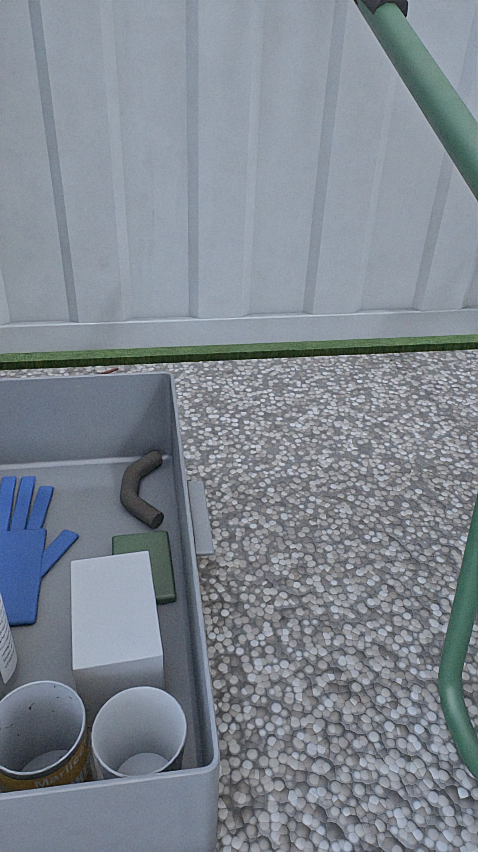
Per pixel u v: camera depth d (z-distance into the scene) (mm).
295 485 876
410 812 552
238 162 940
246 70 872
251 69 872
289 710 621
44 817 440
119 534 789
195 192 959
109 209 953
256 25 846
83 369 1091
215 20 834
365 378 1098
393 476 898
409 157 979
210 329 1090
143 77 868
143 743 569
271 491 865
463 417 1016
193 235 998
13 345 1057
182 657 658
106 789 430
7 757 532
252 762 581
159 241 1001
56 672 640
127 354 1173
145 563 637
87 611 590
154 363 1182
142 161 930
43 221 959
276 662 661
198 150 923
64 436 866
